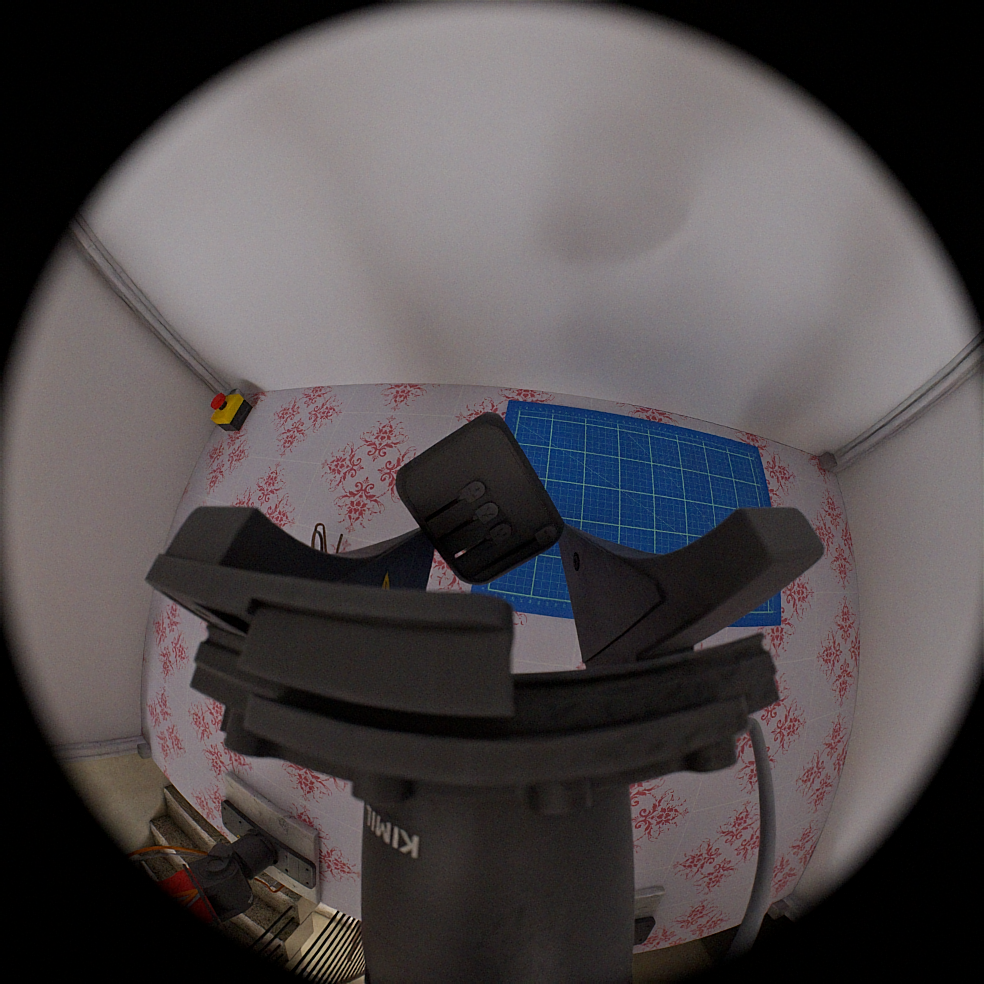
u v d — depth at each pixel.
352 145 0.110
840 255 0.088
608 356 0.332
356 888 0.142
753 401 0.315
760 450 0.365
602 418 0.394
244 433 0.452
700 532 0.321
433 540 0.122
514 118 0.097
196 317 0.274
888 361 0.131
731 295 0.196
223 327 0.310
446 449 0.115
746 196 0.100
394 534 0.350
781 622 0.262
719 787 0.188
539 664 0.283
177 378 0.344
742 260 0.156
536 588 0.312
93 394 0.161
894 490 0.193
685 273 0.197
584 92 0.067
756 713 0.221
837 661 0.216
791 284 0.148
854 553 0.273
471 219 0.194
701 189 0.114
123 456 0.253
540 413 0.403
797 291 0.151
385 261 0.241
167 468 0.364
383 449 0.400
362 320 0.326
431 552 0.139
